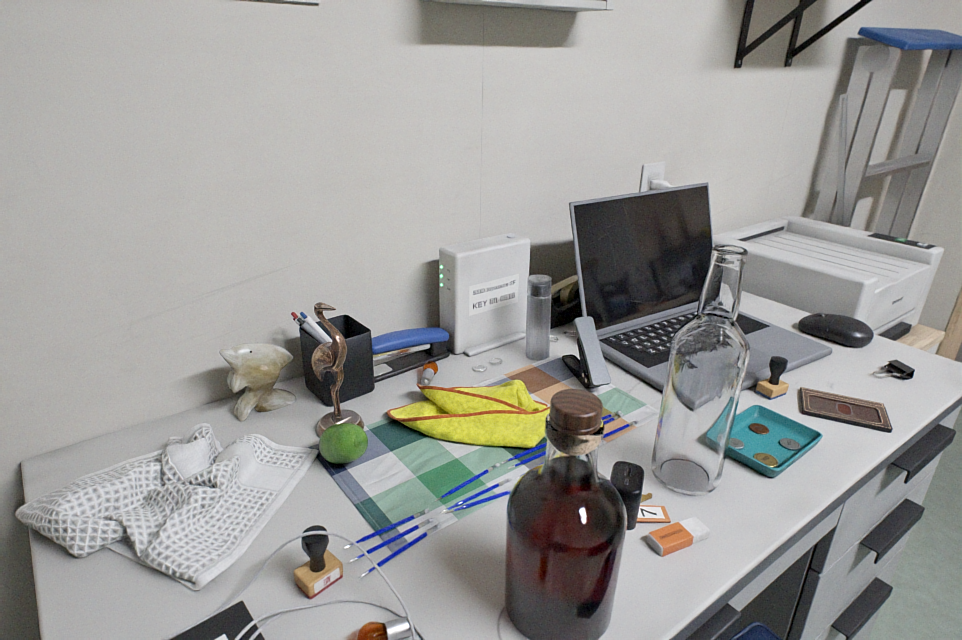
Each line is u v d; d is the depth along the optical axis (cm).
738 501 66.7
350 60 78.3
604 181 115.9
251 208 77.1
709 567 58.2
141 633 50.8
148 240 71.2
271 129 75.3
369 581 55.8
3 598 75.6
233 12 68.7
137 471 64.4
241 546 59.0
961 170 222.8
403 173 88.6
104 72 63.5
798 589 85.4
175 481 65.1
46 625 51.5
